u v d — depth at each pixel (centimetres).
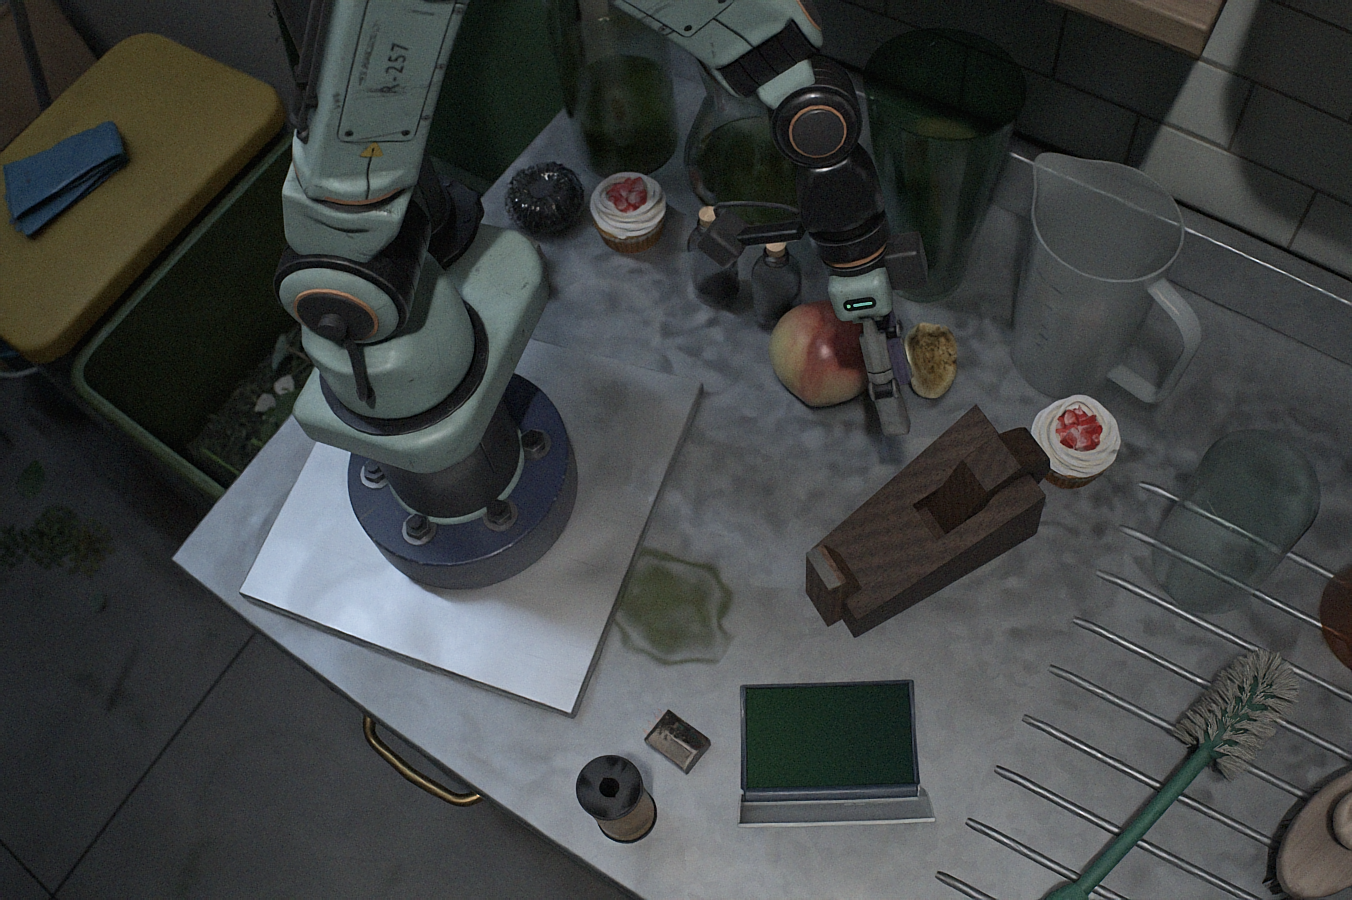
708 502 90.6
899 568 81.3
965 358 95.5
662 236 104.9
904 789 75.8
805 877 74.9
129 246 144.4
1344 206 83.1
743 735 80.3
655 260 103.5
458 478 80.2
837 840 76.1
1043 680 80.7
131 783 170.8
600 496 90.1
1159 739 77.4
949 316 97.8
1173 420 90.7
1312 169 82.6
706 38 57.0
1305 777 74.5
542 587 86.4
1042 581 84.7
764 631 84.7
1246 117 82.9
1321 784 74.0
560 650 83.7
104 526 196.6
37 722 177.2
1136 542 85.5
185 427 157.5
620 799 70.7
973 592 84.8
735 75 59.5
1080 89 90.8
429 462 74.0
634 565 87.9
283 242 160.4
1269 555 83.7
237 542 92.0
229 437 156.1
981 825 75.2
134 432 130.8
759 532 88.9
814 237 67.5
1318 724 76.4
